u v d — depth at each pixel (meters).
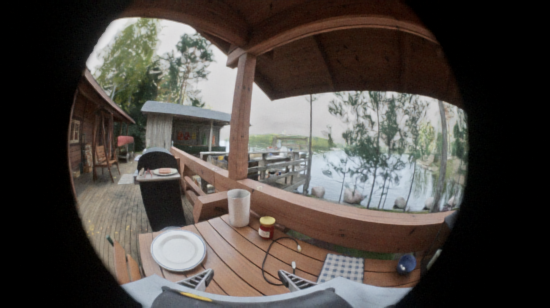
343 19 0.336
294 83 1.646
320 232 0.454
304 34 0.563
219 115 7.304
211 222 0.563
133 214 0.927
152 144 4.109
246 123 0.876
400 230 0.215
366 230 0.323
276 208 0.615
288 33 0.573
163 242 0.293
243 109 0.843
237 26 0.671
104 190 0.833
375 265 0.201
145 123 7.307
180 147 6.313
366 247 0.302
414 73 0.491
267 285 0.232
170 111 4.536
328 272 0.253
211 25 0.525
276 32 0.609
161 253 0.232
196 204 0.690
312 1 0.397
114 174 1.700
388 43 0.474
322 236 0.445
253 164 2.580
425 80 0.404
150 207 0.825
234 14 0.611
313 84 1.536
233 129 0.857
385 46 0.530
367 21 0.265
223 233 0.493
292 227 0.548
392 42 0.428
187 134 8.302
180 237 0.370
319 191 3.960
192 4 0.328
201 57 9.352
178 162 2.109
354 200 3.120
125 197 1.165
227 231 0.514
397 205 2.294
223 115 7.720
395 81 0.796
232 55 0.935
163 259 0.207
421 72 0.388
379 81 0.959
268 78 1.701
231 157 0.871
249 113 0.888
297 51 1.121
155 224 0.832
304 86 1.636
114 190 1.109
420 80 0.477
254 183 0.821
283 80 1.656
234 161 0.847
